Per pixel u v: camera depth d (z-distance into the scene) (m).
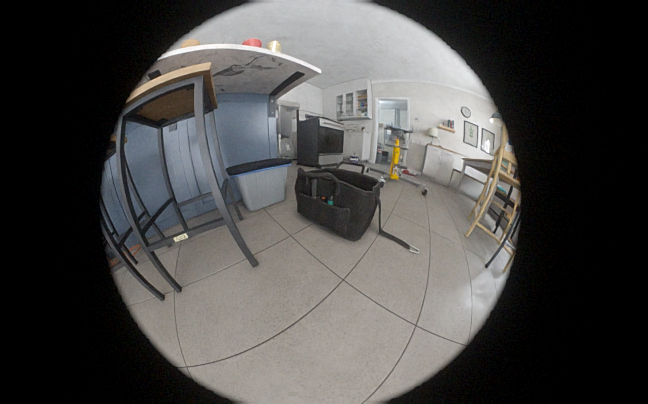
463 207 0.704
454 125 0.967
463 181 1.097
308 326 0.203
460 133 0.918
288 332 0.185
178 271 0.253
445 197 0.975
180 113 0.193
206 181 0.648
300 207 0.606
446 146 1.376
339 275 0.349
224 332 0.142
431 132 1.442
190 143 0.465
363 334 0.166
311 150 2.010
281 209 0.750
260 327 0.187
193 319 0.130
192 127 0.428
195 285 0.238
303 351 0.139
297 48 0.994
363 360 0.098
